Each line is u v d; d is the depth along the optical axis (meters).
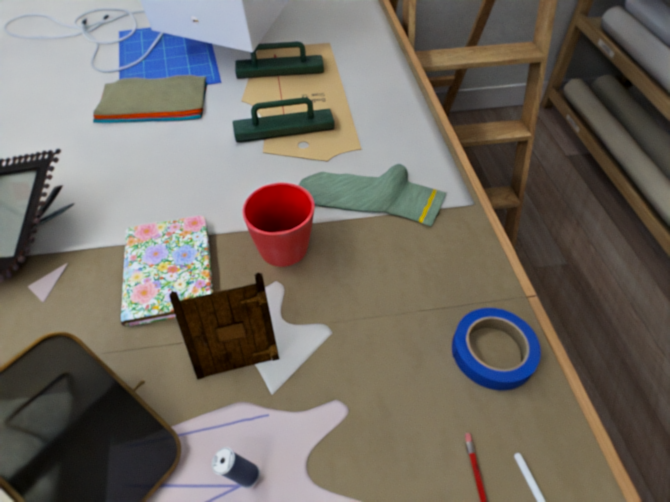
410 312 0.734
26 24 1.297
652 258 1.953
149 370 0.675
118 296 0.752
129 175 0.925
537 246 1.993
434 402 0.645
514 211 1.867
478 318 0.698
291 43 1.101
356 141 0.985
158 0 1.059
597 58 2.487
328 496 0.573
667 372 1.645
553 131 2.471
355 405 0.643
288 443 0.611
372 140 0.991
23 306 0.741
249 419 0.630
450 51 1.565
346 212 0.863
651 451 1.483
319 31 1.276
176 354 0.690
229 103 1.073
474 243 0.819
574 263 1.938
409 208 0.858
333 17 1.325
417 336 0.708
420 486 0.581
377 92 1.099
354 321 0.724
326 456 0.602
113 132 1.007
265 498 0.572
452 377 0.668
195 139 0.993
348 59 1.189
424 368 0.676
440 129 1.015
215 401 0.646
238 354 0.660
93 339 0.705
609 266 1.928
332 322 0.723
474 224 0.846
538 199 2.164
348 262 0.794
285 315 0.730
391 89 1.106
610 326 1.757
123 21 1.309
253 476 0.567
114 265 0.790
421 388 0.658
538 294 1.844
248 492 0.576
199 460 0.599
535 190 2.201
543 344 0.700
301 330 0.713
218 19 1.042
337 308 0.738
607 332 1.741
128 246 0.788
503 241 0.822
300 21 1.310
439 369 0.675
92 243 0.818
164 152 0.967
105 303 0.744
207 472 0.590
